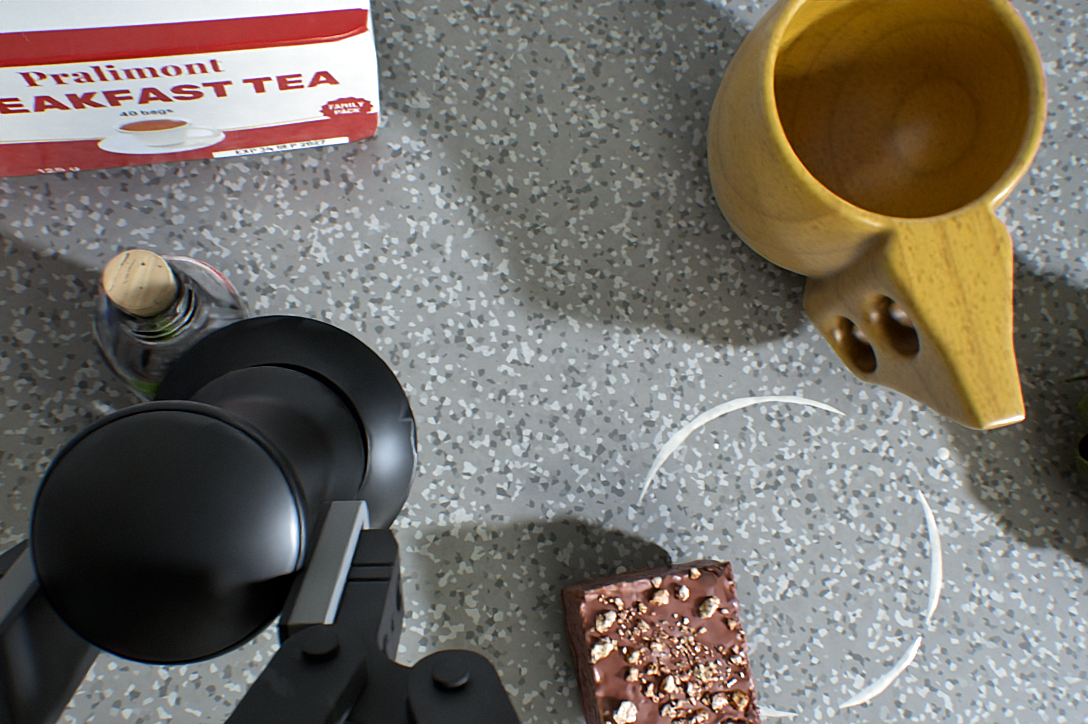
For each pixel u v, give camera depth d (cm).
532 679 35.9
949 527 38.6
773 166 32.0
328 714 13.6
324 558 16.9
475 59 39.1
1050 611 38.6
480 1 39.5
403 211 37.9
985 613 38.3
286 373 23.0
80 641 17.8
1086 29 42.4
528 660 36.0
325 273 37.2
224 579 16.0
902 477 38.7
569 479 37.1
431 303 37.5
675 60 40.1
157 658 16.5
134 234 36.5
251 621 16.4
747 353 38.7
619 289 38.5
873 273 32.3
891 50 37.1
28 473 34.9
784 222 33.1
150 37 29.7
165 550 15.8
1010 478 39.2
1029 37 33.0
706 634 33.7
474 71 39.1
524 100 39.1
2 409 35.1
